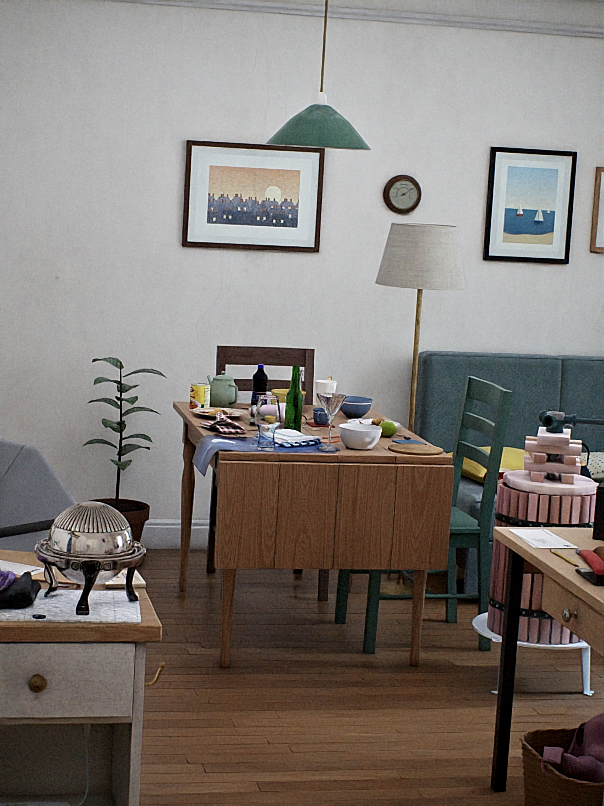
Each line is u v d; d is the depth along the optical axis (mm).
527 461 5594
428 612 6613
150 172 7186
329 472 5625
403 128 7380
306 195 7323
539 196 7538
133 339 7277
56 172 7106
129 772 3170
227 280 7322
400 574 6908
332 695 5507
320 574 6680
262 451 5625
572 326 7675
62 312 7198
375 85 7327
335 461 5652
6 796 3423
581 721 5382
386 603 6714
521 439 7452
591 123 7551
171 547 7431
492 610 5673
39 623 3074
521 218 7536
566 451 5570
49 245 7145
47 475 4950
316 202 7337
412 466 5681
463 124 7432
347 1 7248
